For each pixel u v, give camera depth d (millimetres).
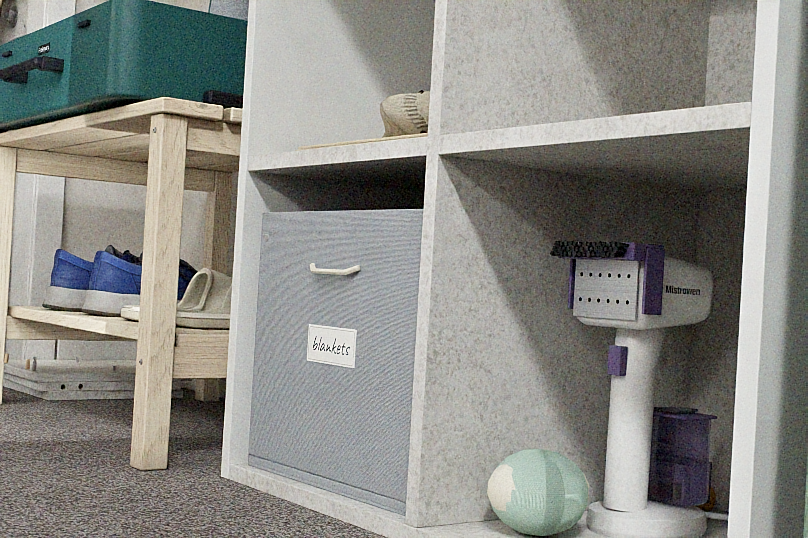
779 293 781
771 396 779
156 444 1384
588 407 1194
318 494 1199
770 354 777
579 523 1128
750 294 777
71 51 1550
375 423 1157
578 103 1172
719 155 951
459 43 1077
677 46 1260
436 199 1066
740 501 775
